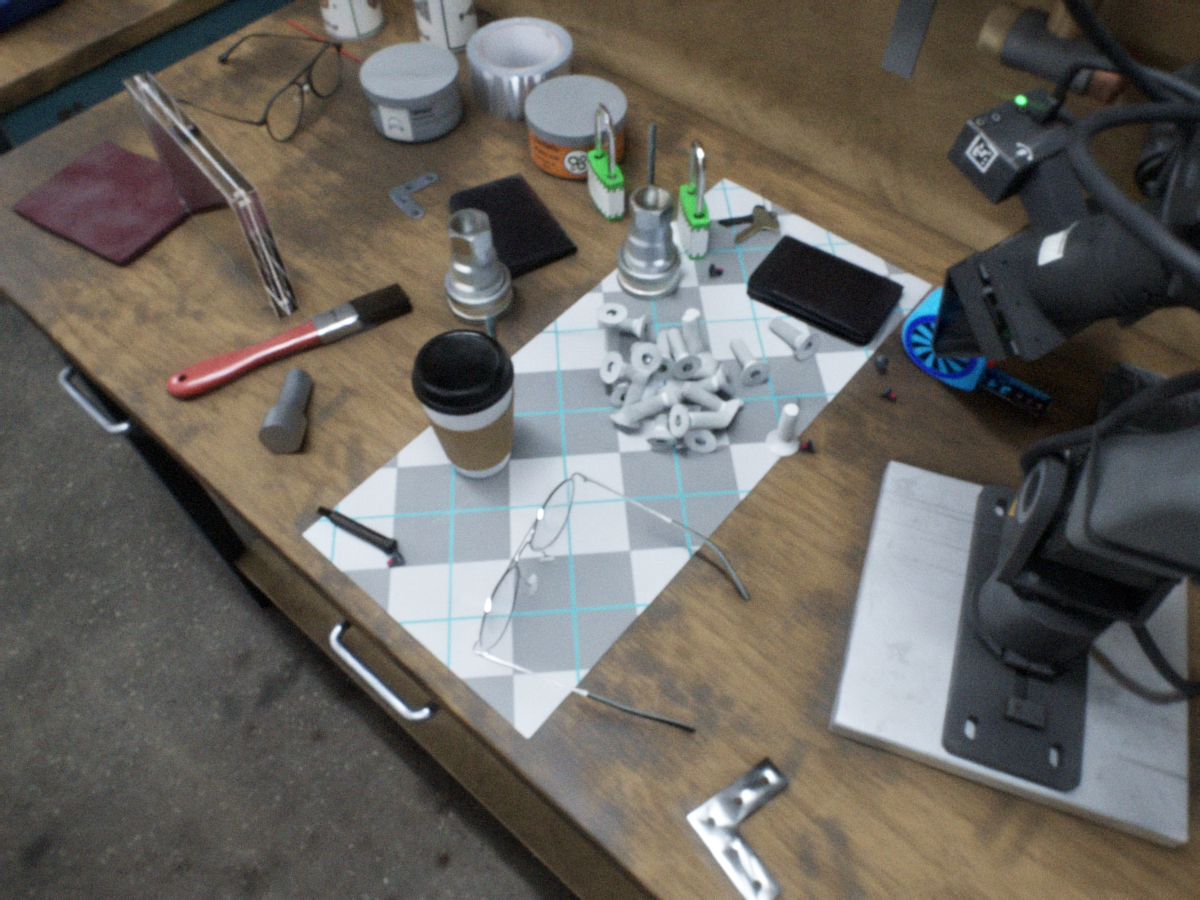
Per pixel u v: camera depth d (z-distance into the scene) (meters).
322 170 0.839
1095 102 0.622
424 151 0.853
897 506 0.601
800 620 0.574
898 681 0.532
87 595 1.577
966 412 0.668
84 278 0.761
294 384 0.665
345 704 1.459
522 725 0.537
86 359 0.709
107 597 1.574
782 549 0.604
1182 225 0.448
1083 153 0.297
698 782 0.517
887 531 0.590
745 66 0.805
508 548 0.606
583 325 0.721
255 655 1.509
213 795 1.379
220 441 0.661
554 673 0.555
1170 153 0.472
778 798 0.512
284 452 0.651
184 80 0.926
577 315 0.727
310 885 1.305
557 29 0.884
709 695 0.547
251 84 0.920
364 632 0.593
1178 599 0.559
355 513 0.623
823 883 0.486
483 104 0.881
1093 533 0.402
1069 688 0.518
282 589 1.384
